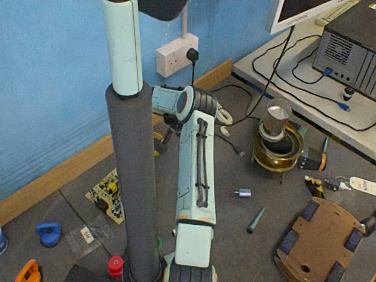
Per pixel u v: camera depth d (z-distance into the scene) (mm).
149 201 488
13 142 873
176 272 513
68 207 978
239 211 988
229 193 1029
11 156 888
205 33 1229
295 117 1265
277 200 1018
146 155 429
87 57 913
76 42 868
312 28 1667
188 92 639
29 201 970
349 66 1318
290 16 763
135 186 456
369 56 1248
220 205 999
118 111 377
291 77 1394
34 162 951
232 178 1067
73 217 957
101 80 985
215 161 1110
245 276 862
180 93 701
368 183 1071
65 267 862
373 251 919
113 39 333
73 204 985
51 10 782
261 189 1043
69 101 939
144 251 560
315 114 1248
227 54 1398
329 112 1258
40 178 968
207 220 547
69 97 933
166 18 348
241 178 1068
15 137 870
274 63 1446
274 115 1043
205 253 524
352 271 880
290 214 987
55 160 1003
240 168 1095
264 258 896
